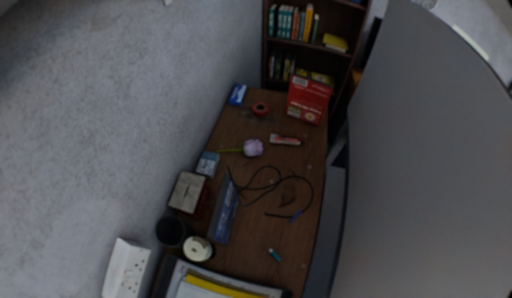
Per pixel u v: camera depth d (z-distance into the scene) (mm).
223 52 596
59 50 111
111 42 188
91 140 205
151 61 290
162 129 387
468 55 106
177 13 303
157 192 411
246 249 470
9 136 68
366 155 508
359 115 626
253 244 478
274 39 1071
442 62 178
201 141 613
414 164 263
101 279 215
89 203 209
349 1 722
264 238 486
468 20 380
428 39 206
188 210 441
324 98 568
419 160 249
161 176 419
